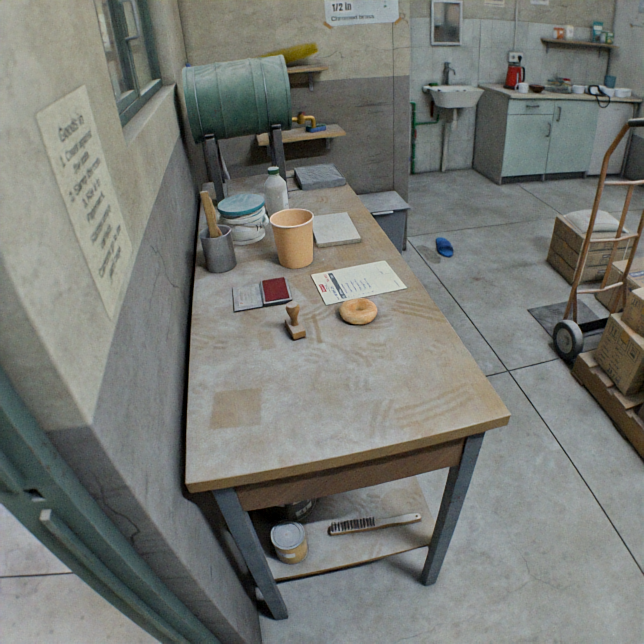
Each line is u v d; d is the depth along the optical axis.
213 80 1.396
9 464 0.397
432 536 1.131
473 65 3.730
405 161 2.644
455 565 1.336
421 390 0.834
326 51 2.187
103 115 0.627
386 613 1.231
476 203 3.619
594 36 3.596
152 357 0.734
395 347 0.938
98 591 0.601
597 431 1.699
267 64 1.427
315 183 1.691
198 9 1.941
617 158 3.983
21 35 0.361
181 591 0.712
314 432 0.773
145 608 0.642
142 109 1.112
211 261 1.215
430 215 3.464
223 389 0.871
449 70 3.653
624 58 3.648
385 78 2.326
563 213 3.410
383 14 2.114
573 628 1.102
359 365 0.902
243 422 0.800
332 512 1.283
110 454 0.473
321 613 1.247
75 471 0.476
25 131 0.369
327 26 2.108
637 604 1.115
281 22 2.058
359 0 2.052
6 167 0.331
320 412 0.809
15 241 0.339
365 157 2.584
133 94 1.061
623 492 1.452
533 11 3.492
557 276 2.662
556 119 3.608
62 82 0.467
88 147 0.547
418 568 1.342
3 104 0.328
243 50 2.107
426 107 3.905
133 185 0.774
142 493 0.545
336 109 2.385
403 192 2.764
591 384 1.840
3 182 0.325
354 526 1.202
